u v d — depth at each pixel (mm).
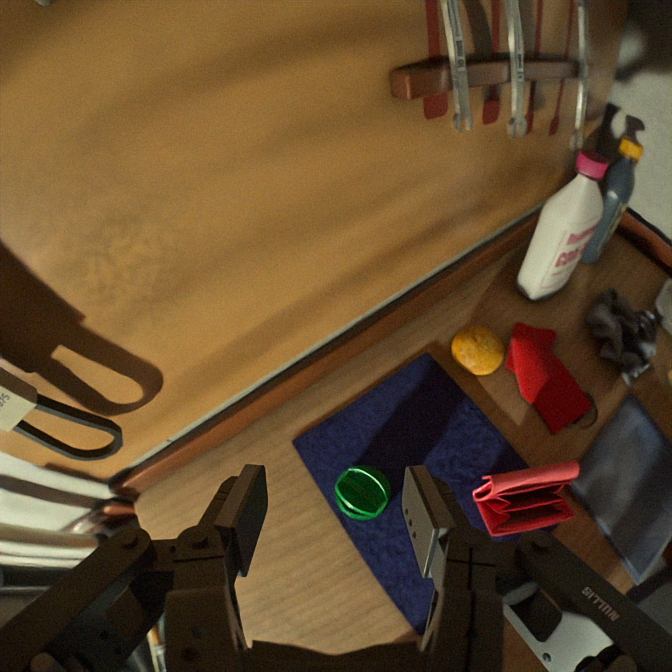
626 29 203
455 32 137
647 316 339
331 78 155
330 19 122
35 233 117
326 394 417
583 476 271
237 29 106
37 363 166
